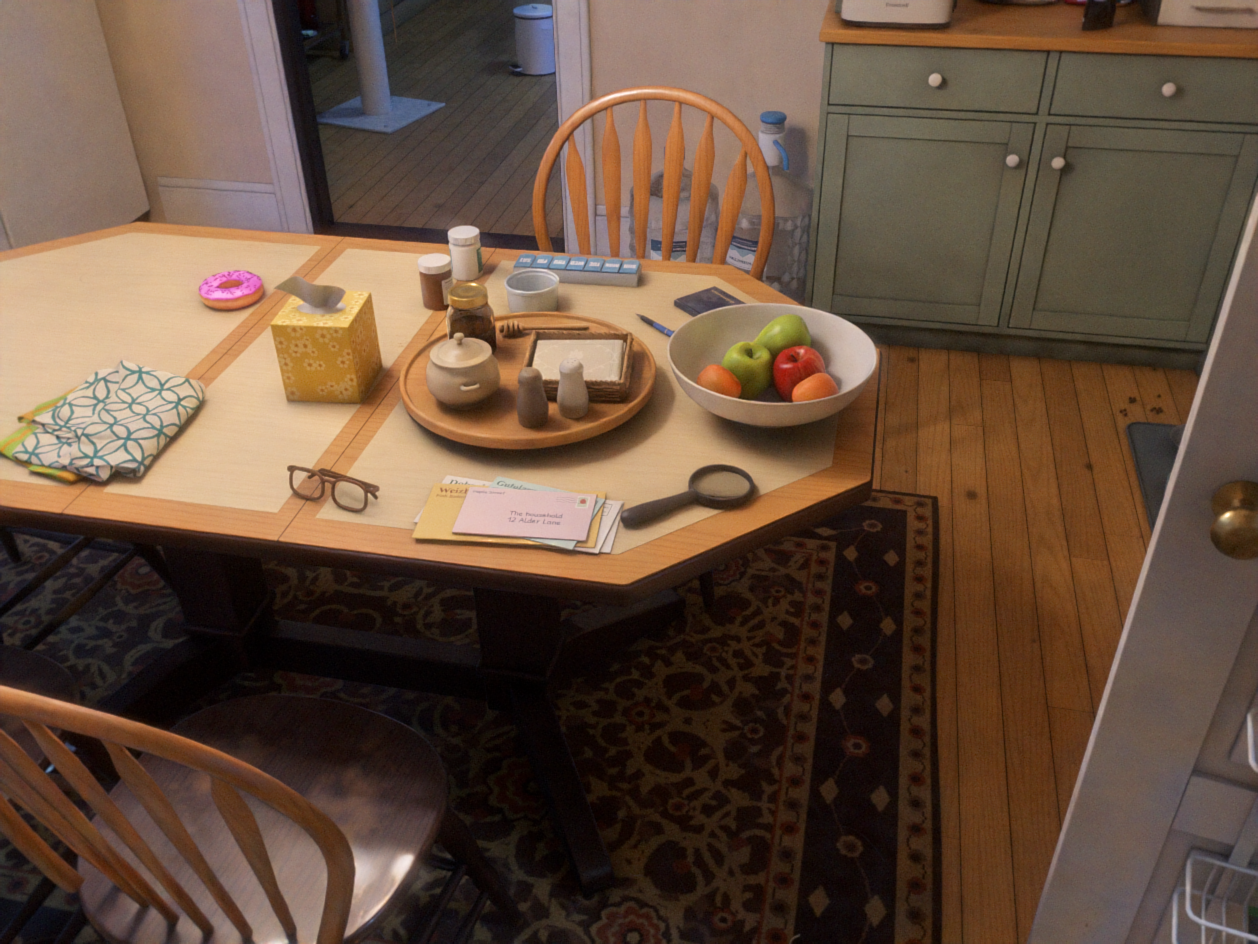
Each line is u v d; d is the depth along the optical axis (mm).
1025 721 2141
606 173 2378
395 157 4734
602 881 1829
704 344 1685
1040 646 2304
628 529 1419
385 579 2504
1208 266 2990
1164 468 2798
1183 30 2782
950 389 3130
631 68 3473
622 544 1395
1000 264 3106
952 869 1880
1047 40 2751
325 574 2522
